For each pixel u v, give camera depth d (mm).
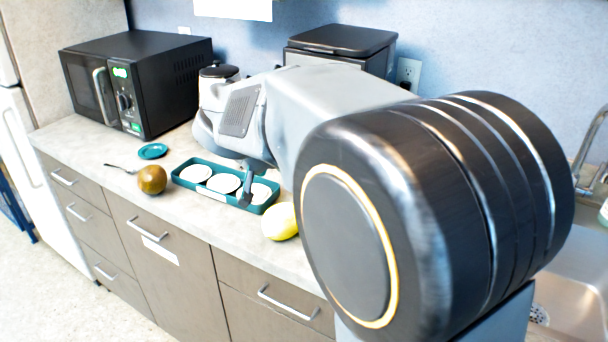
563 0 703
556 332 528
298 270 658
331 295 159
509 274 112
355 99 171
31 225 1823
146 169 795
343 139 118
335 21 1016
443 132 116
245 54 1238
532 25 763
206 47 1161
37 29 1065
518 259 112
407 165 102
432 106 133
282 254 692
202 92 977
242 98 298
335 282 143
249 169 544
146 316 1393
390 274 109
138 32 1276
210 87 394
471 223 100
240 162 549
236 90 325
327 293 163
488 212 104
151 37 1187
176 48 1046
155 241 950
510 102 141
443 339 105
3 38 975
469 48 867
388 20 939
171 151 1021
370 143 109
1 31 962
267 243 717
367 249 115
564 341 512
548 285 815
